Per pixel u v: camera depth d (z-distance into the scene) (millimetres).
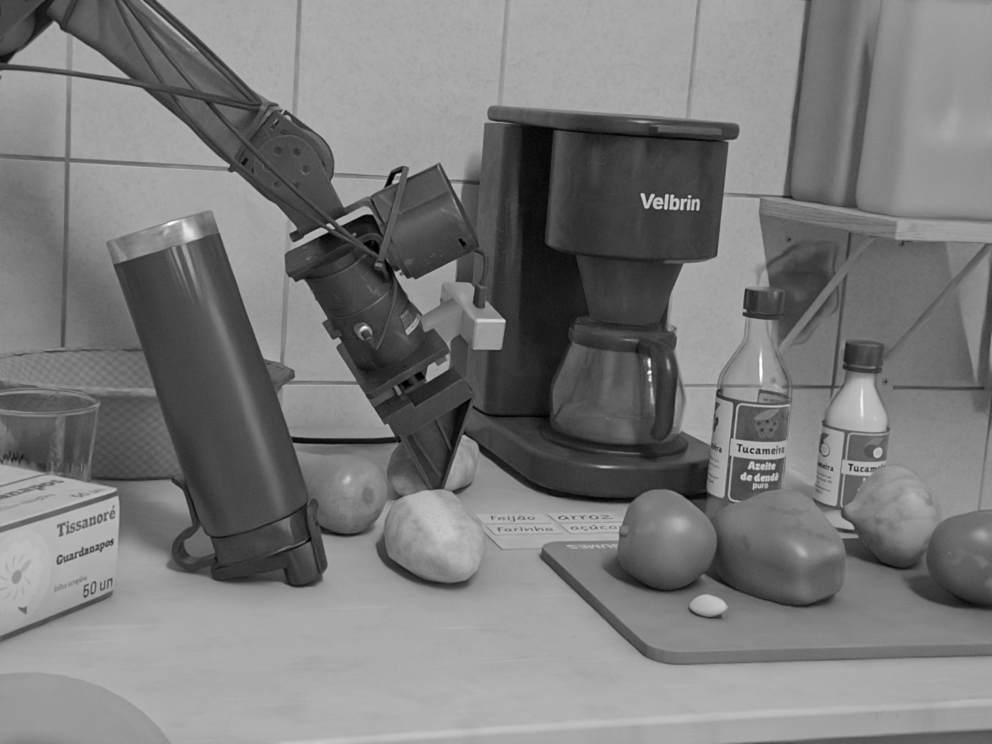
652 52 1535
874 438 1224
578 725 827
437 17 1462
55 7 1126
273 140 1133
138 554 1057
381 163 1469
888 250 1659
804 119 1562
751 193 1597
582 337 1308
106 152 1389
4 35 1125
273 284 1457
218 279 978
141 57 1130
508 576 1064
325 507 1113
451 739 804
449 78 1476
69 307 1403
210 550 1076
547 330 1405
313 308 1473
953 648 972
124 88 1385
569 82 1514
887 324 1675
